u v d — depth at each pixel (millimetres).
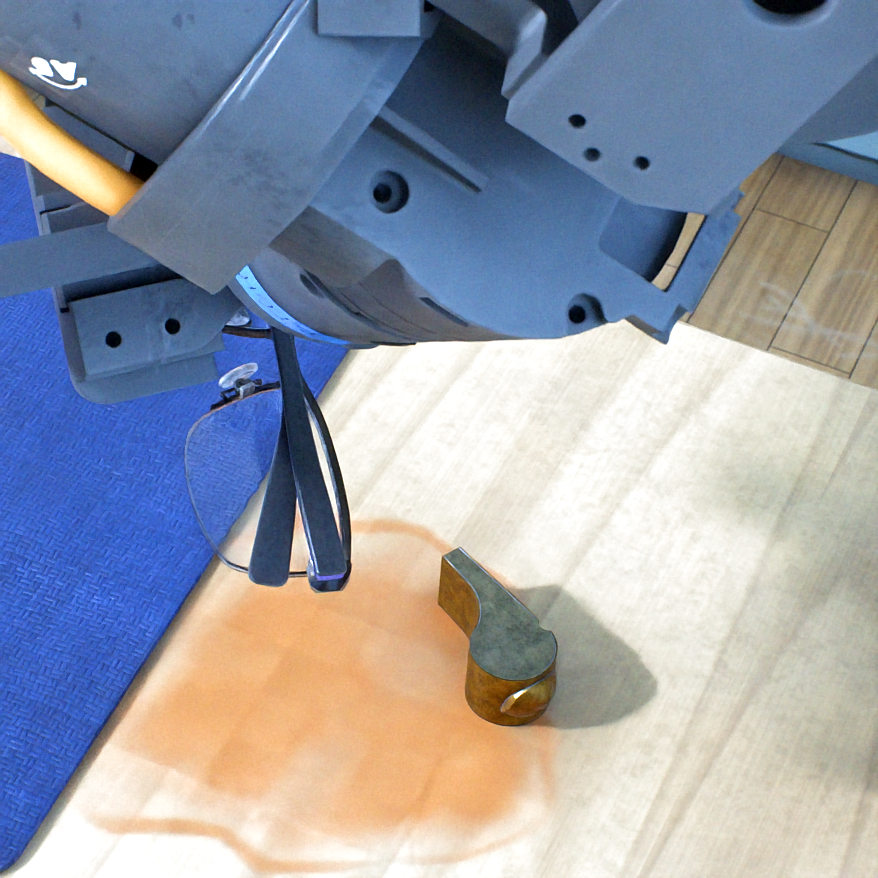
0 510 596
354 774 543
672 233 347
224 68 310
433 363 651
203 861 522
